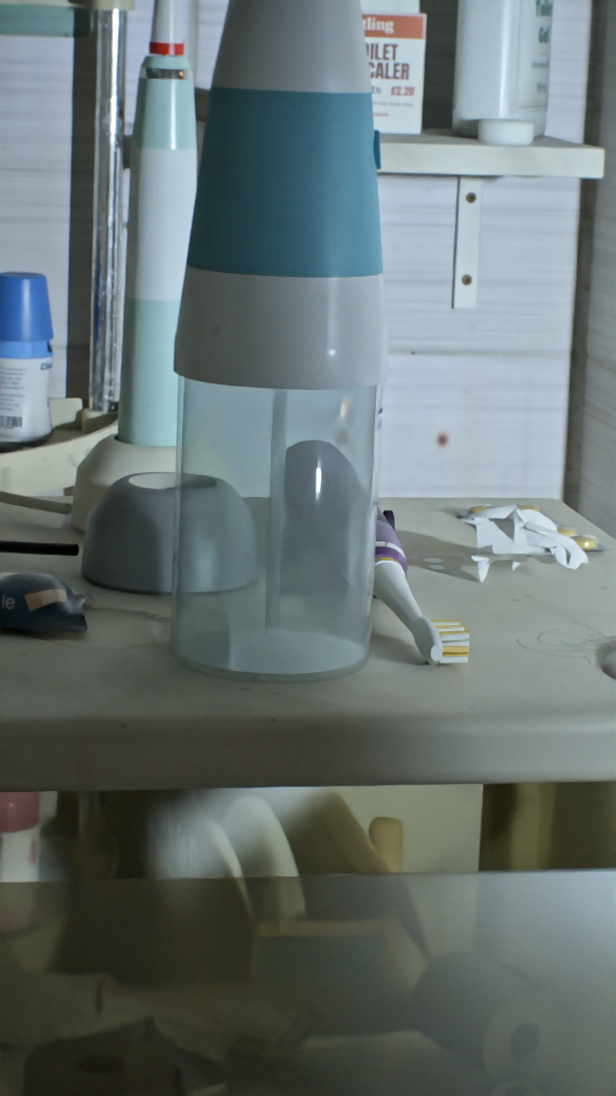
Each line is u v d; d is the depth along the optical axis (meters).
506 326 1.854
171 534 0.919
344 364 0.797
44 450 1.597
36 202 1.776
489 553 0.955
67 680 0.809
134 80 1.772
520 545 0.964
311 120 0.790
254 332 0.793
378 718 0.785
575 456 1.880
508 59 1.702
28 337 1.706
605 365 1.825
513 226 1.840
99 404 1.764
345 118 0.793
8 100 1.759
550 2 1.736
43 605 0.867
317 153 0.791
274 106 0.789
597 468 1.840
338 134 0.793
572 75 1.826
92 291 1.754
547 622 0.907
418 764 0.788
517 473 1.877
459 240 1.829
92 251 1.753
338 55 0.791
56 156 1.773
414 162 1.644
